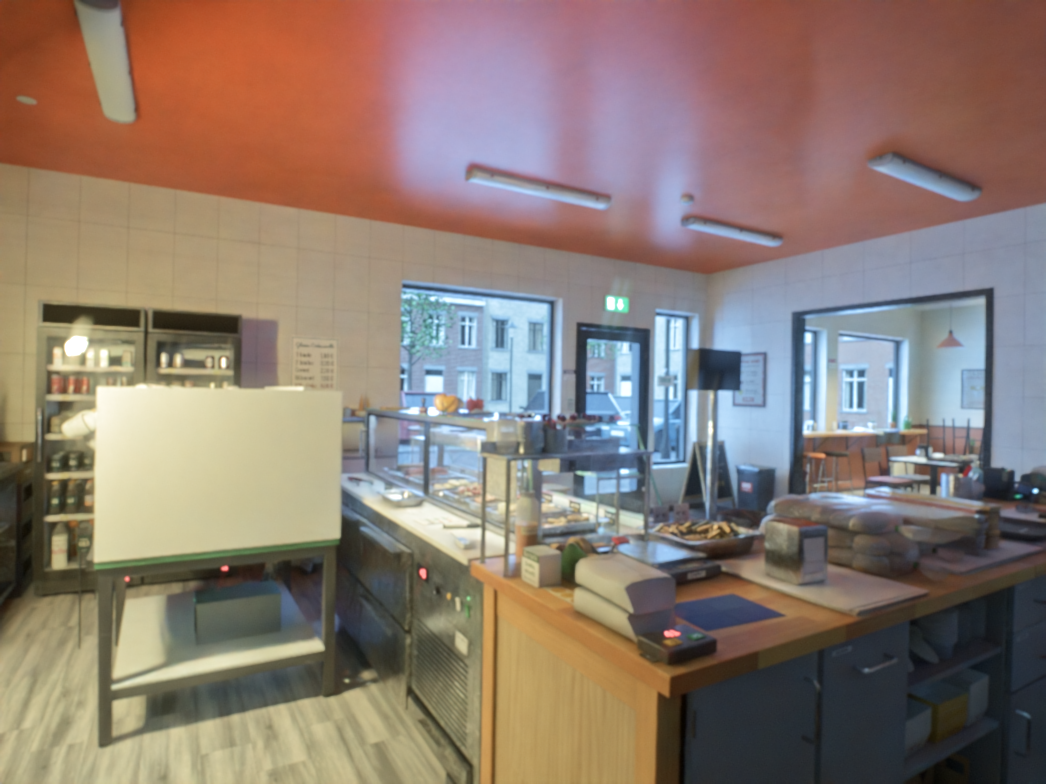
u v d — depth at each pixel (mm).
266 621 2843
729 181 4357
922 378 10183
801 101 3152
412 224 5643
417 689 2299
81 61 2863
